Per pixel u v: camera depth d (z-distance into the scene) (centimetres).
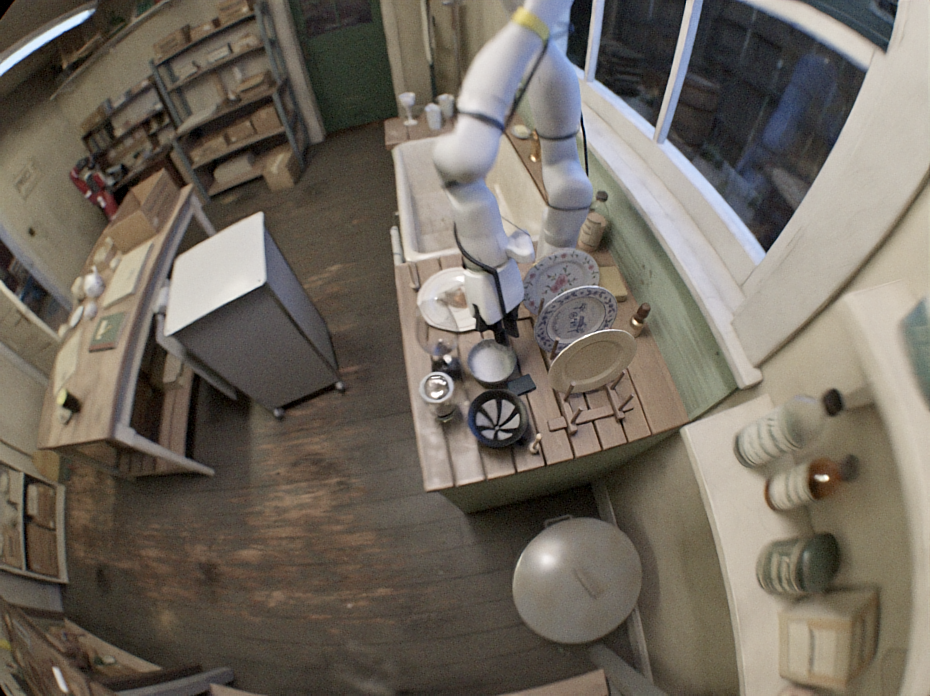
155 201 132.6
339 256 224.3
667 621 86.9
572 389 67.7
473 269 57.0
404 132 135.5
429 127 133.9
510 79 38.6
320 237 235.0
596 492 146.4
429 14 168.1
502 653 117.5
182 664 98.0
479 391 78.6
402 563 138.4
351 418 171.4
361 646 118.6
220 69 201.5
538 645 118.6
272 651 112.9
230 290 101.3
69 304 193.3
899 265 19.5
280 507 149.5
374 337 193.1
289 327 125.8
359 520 147.6
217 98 225.8
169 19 127.9
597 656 103.4
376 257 221.8
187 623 112.6
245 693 84.4
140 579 119.9
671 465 85.1
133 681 52.1
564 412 72.7
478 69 37.9
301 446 164.5
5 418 94.4
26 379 127.3
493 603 129.2
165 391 159.5
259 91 214.9
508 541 142.4
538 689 93.2
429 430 74.6
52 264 162.6
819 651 19.3
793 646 24.7
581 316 73.1
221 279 104.2
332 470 158.9
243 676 102.8
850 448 30.3
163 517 141.4
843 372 31.7
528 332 85.2
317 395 177.6
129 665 74.4
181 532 138.6
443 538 143.8
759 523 38.5
